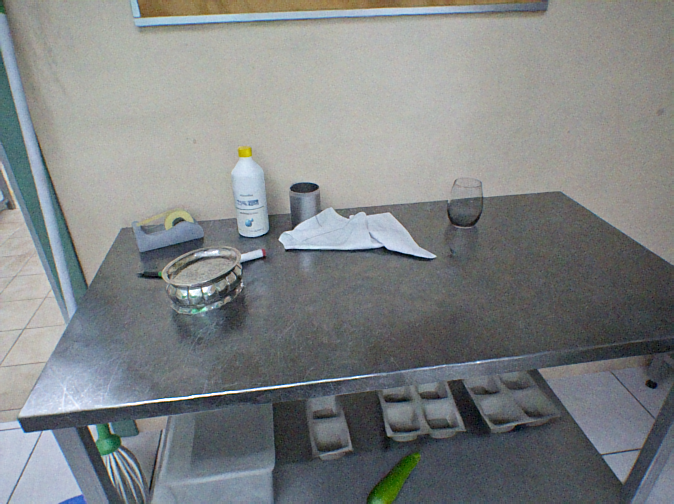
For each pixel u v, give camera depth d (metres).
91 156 1.102
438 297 0.874
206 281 0.834
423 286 0.908
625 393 1.656
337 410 1.304
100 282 0.955
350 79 1.096
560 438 1.233
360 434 1.266
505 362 0.732
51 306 2.231
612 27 1.119
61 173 1.111
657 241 1.471
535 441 1.228
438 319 0.817
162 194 1.172
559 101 1.194
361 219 1.138
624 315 0.810
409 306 0.853
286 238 1.088
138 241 1.044
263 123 1.120
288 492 1.124
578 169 1.301
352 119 1.145
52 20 0.955
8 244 2.813
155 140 1.104
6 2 0.929
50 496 1.378
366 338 0.779
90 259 1.233
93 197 1.151
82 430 0.731
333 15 1.007
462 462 1.181
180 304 0.845
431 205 1.238
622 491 1.081
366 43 1.061
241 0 0.974
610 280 0.906
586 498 1.088
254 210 1.072
